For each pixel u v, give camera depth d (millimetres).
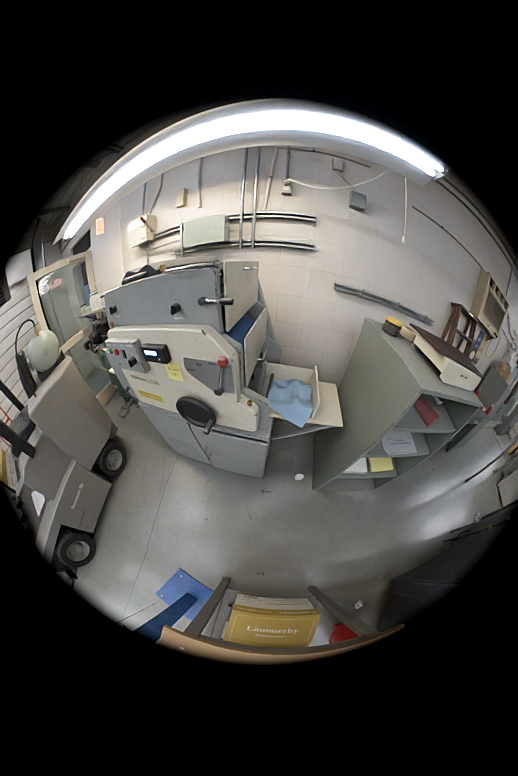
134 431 1415
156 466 1184
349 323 1034
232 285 449
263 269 913
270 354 1042
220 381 510
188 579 454
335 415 835
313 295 969
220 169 386
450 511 534
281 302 1047
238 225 719
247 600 302
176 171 333
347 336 1103
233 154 283
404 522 729
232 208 631
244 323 777
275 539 833
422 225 347
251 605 253
